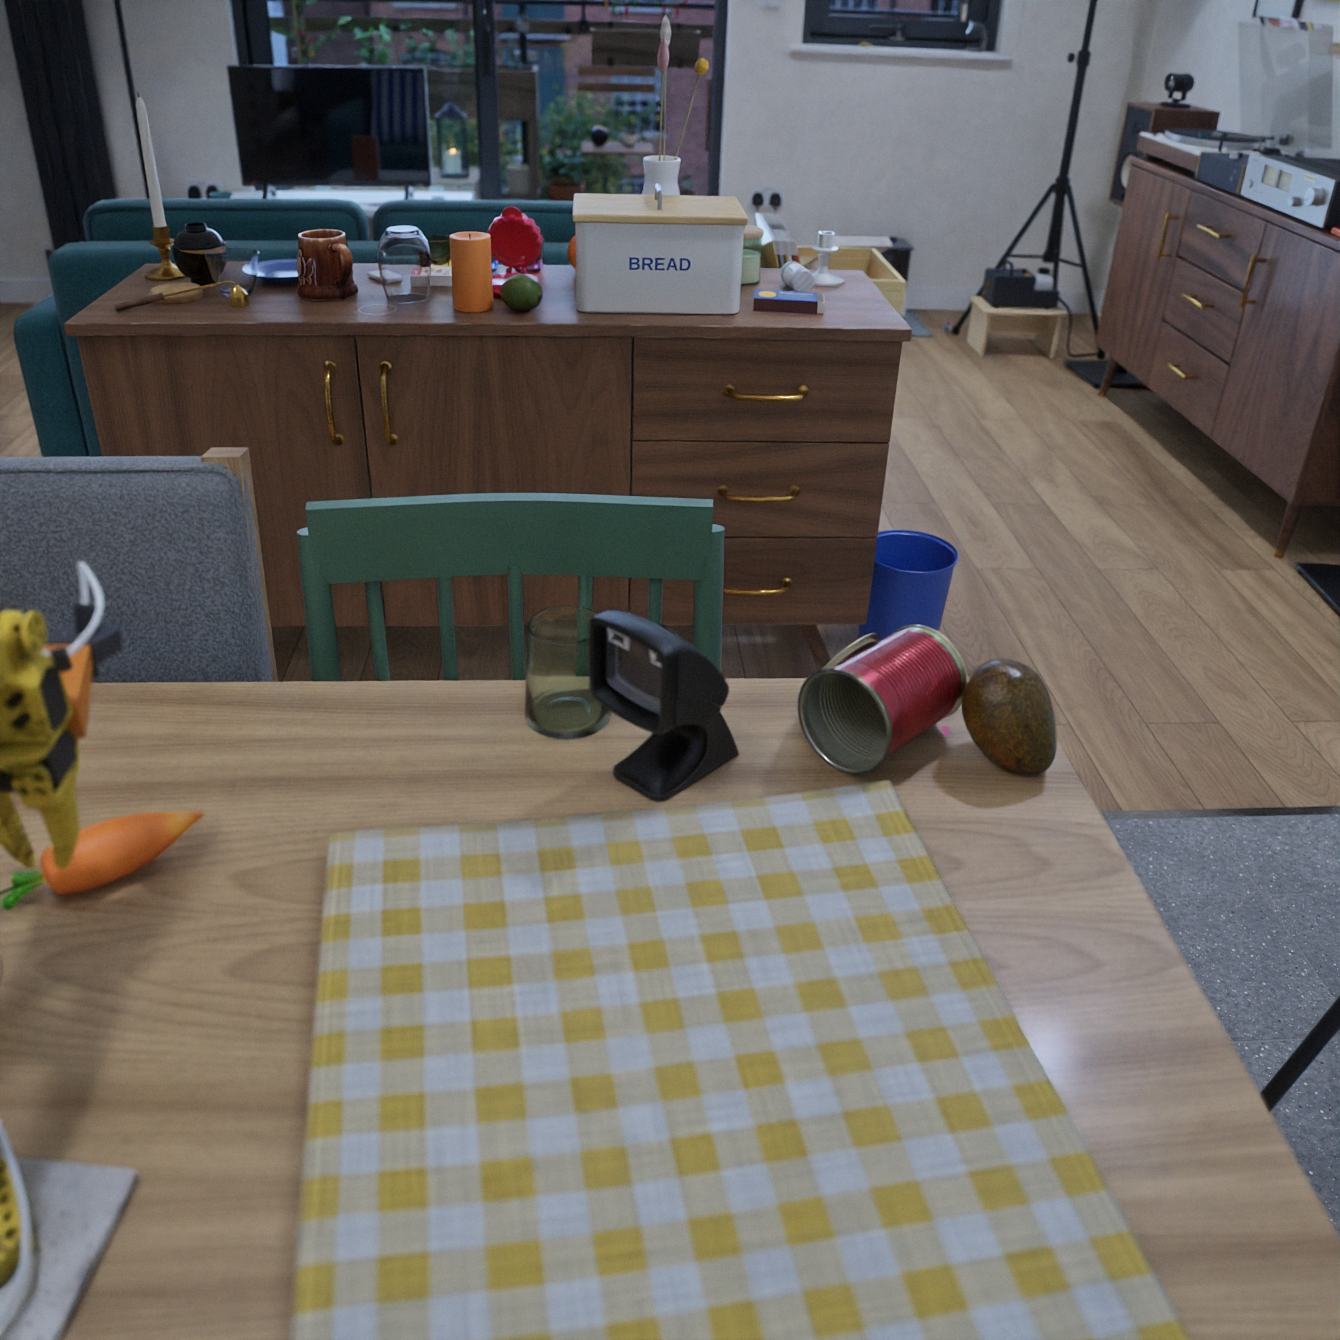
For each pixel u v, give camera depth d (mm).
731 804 899
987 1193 622
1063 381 4318
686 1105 669
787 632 2669
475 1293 567
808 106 4674
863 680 921
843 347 2008
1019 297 4466
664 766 932
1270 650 2668
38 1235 585
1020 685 938
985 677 949
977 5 4607
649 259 1959
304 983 751
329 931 767
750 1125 658
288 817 892
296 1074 690
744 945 775
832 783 949
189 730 984
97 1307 564
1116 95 4712
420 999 725
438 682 1059
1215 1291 589
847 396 2054
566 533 1108
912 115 4713
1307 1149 1532
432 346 1964
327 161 4467
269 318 1933
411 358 1973
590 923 787
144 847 814
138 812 890
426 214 2678
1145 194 3722
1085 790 951
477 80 4600
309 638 1119
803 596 2256
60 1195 605
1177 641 2690
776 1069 691
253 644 1122
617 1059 695
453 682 1060
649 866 836
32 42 4300
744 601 2254
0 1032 706
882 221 4927
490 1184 620
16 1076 679
